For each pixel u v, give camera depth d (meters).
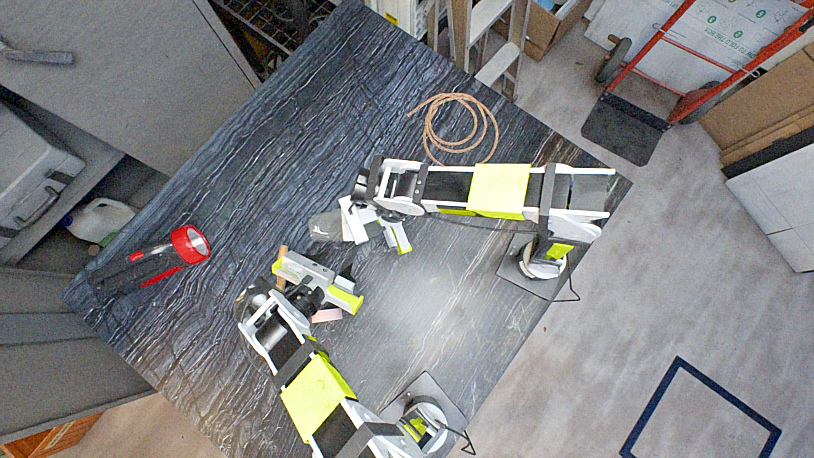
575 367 1.463
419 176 0.511
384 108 0.937
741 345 1.476
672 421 1.417
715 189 1.618
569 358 1.470
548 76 1.746
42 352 0.865
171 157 1.096
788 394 1.435
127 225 0.875
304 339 0.473
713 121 1.629
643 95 1.721
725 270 1.541
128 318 0.828
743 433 1.406
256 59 1.599
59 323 0.932
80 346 0.968
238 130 0.927
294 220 0.875
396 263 0.850
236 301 0.557
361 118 0.931
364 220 0.633
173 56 0.904
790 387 1.440
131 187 1.540
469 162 0.903
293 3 0.931
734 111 1.535
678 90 1.607
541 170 0.436
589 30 1.758
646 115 1.639
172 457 1.404
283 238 0.865
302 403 0.418
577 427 1.415
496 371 0.798
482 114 0.924
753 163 1.512
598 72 1.700
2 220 0.897
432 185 0.505
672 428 1.412
